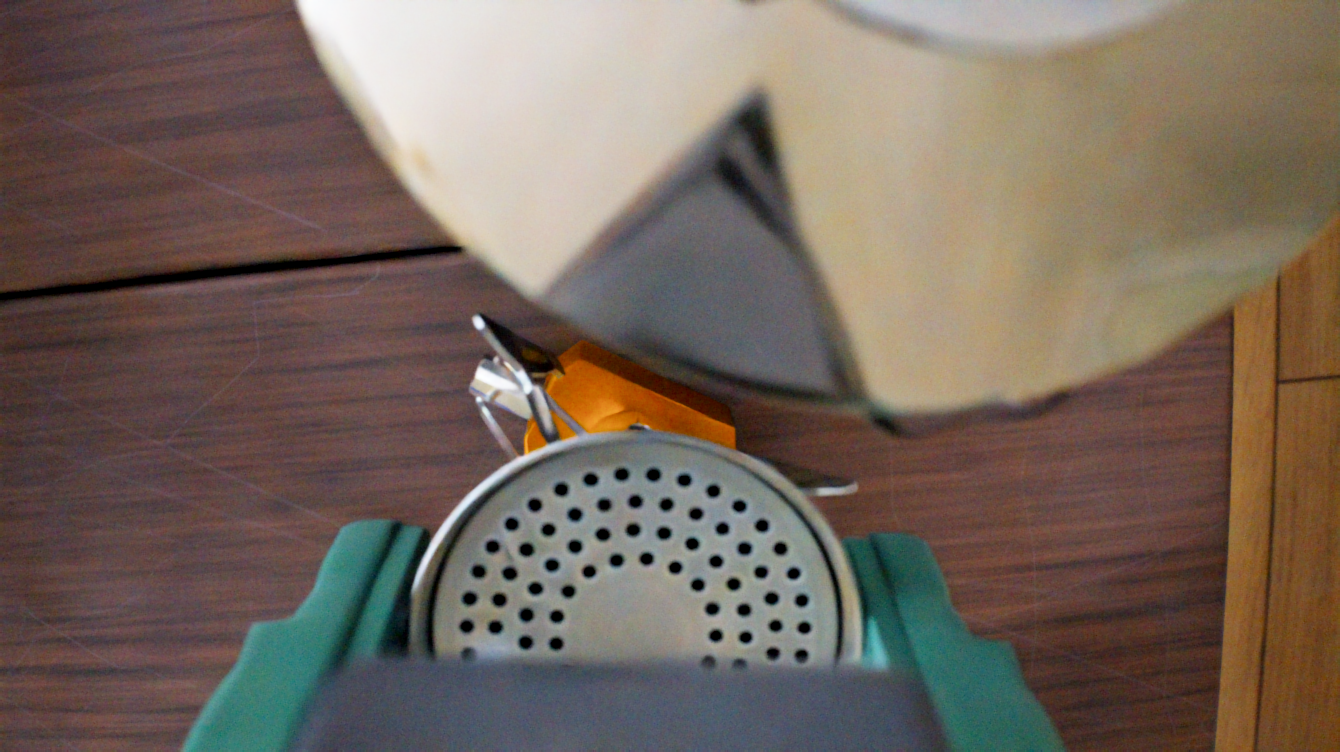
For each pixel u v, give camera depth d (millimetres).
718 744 68
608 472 164
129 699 266
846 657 167
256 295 248
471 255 248
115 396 252
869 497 260
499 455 256
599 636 169
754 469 160
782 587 168
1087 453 259
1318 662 1098
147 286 248
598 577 167
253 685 141
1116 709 272
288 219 245
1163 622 268
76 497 256
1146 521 263
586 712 71
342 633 153
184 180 243
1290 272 1019
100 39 236
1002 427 258
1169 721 273
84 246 245
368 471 256
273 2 236
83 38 236
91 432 253
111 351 250
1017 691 145
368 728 68
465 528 165
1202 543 264
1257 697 1103
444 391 253
